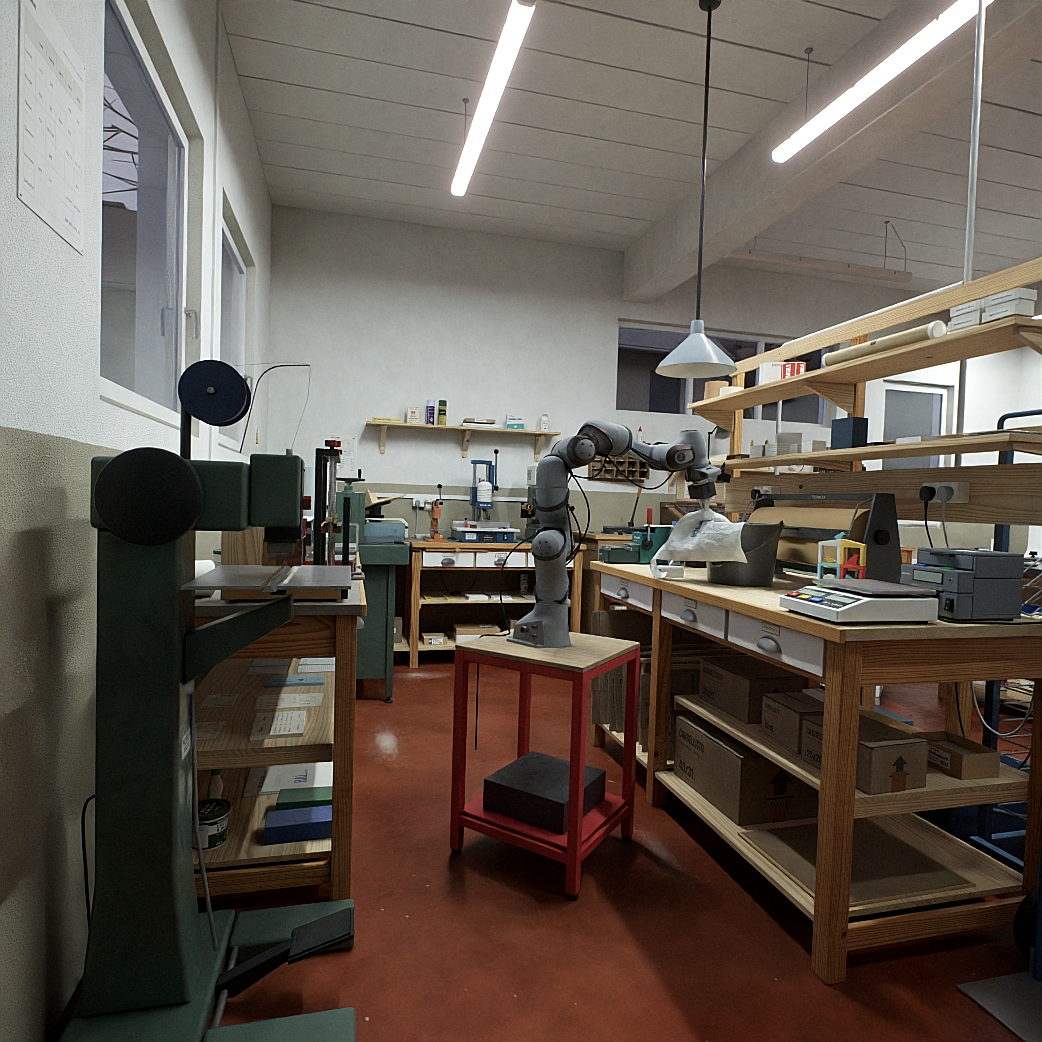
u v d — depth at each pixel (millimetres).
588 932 1804
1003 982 1647
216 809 1930
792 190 3492
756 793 2156
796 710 2006
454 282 5139
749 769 2146
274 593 1476
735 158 3890
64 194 1378
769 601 2012
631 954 1721
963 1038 1475
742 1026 1492
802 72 3163
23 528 1246
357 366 4983
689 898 1976
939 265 5554
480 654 2113
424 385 5113
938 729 3599
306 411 4905
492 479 4967
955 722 2759
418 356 5093
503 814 2152
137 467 1303
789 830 2111
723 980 1636
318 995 1545
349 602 1868
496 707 3747
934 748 1922
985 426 6494
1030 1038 1471
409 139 3865
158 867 1388
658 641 2552
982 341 1859
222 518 1383
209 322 2811
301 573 1523
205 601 1807
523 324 5289
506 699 3904
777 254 4500
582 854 1971
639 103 3447
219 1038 1342
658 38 2964
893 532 2227
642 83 3282
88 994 1365
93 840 1630
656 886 2033
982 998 1590
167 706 1380
